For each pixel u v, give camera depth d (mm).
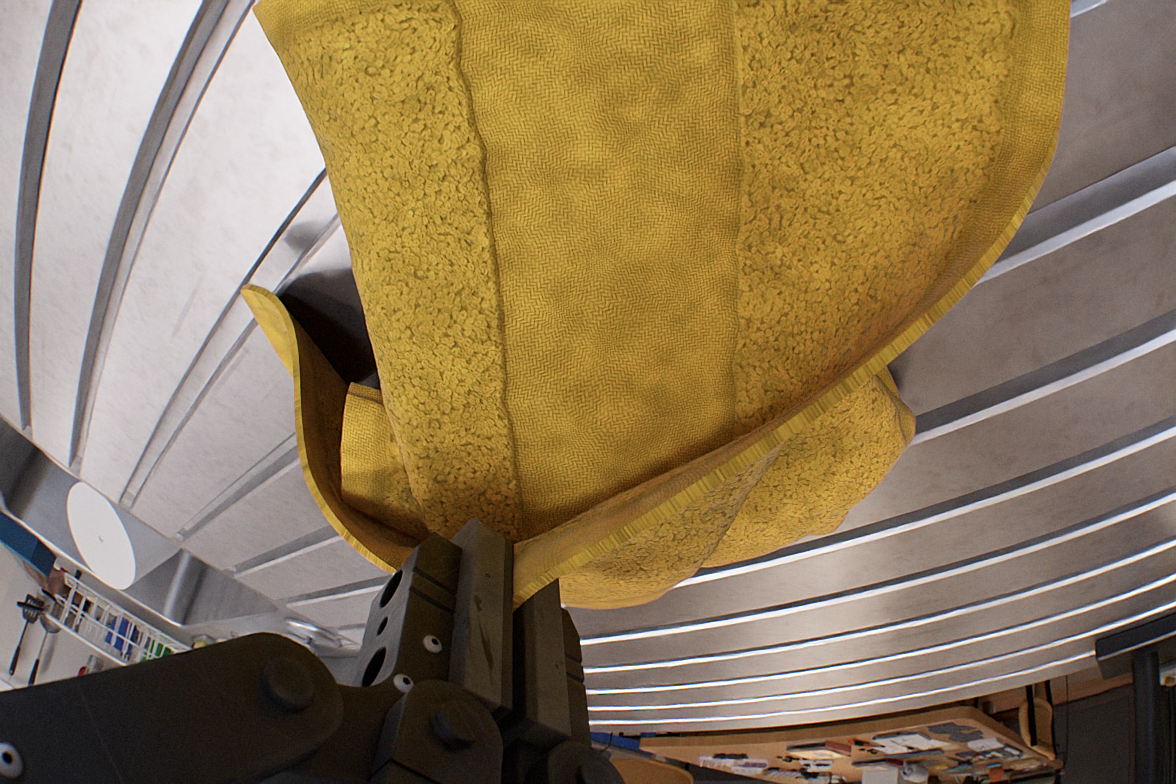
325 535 299
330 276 151
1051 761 1651
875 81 91
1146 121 80
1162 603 221
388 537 134
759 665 323
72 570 1031
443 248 108
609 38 89
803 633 277
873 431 128
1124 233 99
